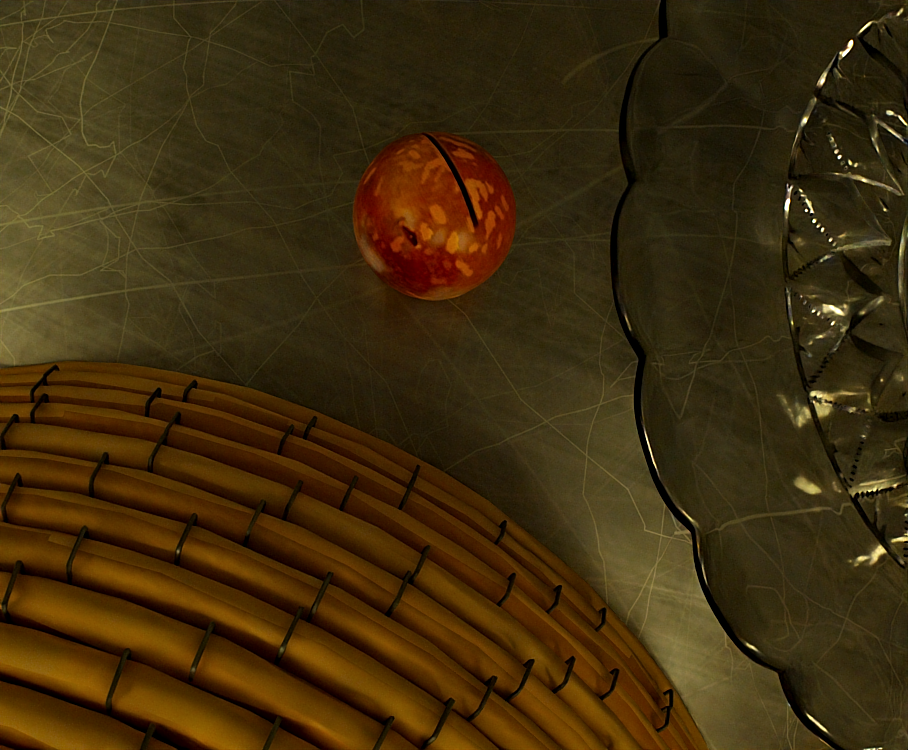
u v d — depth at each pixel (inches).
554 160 6.82
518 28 6.95
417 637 4.58
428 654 4.51
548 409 6.56
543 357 6.61
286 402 6.21
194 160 6.59
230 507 4.77
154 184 6.54
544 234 6.74
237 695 3.93
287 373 6.44
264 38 6.77
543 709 4.71
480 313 6.61
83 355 6.32
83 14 6.68
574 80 6.93
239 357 6.42
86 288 6.39
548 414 6.56
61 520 4.38
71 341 6.33
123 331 6.37
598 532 6.48
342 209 6.63
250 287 6.50
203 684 3.92
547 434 6.54
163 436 5.10
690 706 6.36
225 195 6.57
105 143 6.55
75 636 3.90
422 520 5.55
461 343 6.57
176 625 4.04
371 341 6.52
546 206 6.77
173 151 6.58
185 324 6.42
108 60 6.64
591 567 6.44
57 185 6.47
